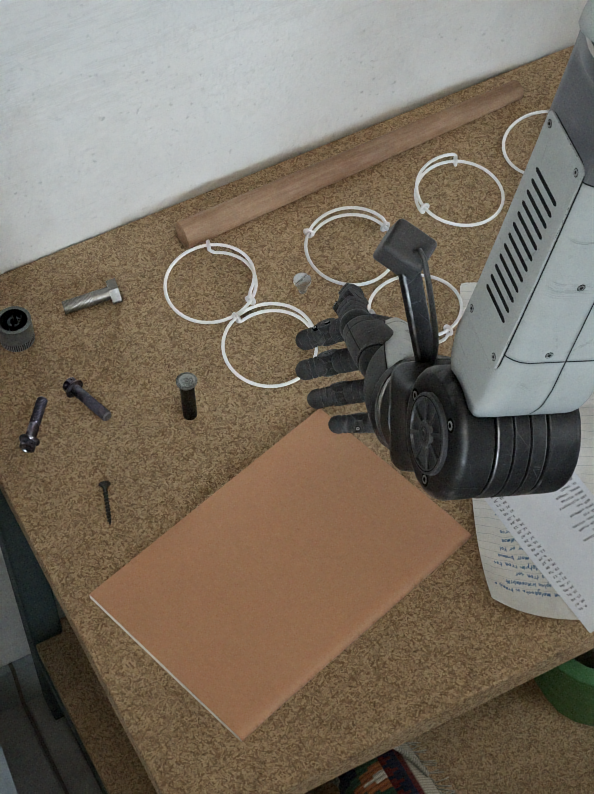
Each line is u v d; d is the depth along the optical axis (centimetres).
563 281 87.1
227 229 138.2
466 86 147.7
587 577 121.1
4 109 125.3
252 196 138.4
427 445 98.0
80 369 131.9
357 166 141.1
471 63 145.9
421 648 118.5
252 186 141.7
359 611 119.5
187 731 115.4
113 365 132.0
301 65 136.4
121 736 165.4
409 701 116.3
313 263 137.1
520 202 88.8
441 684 117.0
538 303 88.4
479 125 145.0
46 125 128.4
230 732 115.3
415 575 121.0
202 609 119.8
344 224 139.3
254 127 139.0
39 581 163.1
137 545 123.3
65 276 136.8
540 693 167.1
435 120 143.1
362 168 141.5
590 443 127.0
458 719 165.8
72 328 134.0
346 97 141.6
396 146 142.0
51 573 122.2
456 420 95.5
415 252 100.2
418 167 142.5
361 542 122.5
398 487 124.9
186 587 120.7
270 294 135.5
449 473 96.4
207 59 131.2
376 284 135.9
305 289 134.9
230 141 138.9
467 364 95.1
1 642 176.4
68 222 136.9
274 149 142.0
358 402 123.2
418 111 146.0
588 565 121.7
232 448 127.7
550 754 163.7
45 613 167.6
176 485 126.0
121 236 139.0
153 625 119.2
